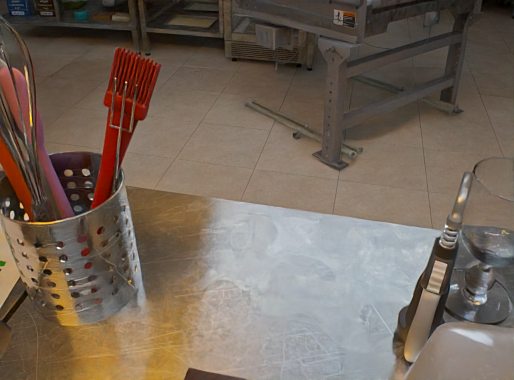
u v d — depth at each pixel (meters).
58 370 0.438
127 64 0.393
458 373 0.440
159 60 3.622
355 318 0.493
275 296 0.516
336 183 2.294
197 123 2.788
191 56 3.700
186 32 3.517
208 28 3.562
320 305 0.507
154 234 0.598
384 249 0.580
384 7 2.186
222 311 0.499
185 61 3.611
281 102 3.036
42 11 3.809
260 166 2.412
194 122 2.798
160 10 3.972
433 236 0.601
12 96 0.417
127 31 4.207
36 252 0.423
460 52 2.707
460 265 0.558
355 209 2.127
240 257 0.565
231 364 0.447
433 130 2.746
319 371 0.442
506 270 0.552
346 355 0.457
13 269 0.542
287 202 2.164
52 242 0.416
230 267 0.551
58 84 3.237
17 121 0.433
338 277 0.541
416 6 2.202
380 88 3.143
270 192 2.227
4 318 0.488
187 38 4.057
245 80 3.323
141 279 0.535
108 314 0.489
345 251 0.576
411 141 2.637
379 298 0.516
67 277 0.442
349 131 2.726
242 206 0.647
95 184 0.522
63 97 3.064
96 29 4.256
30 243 0.417
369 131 2.728
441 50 3.888
